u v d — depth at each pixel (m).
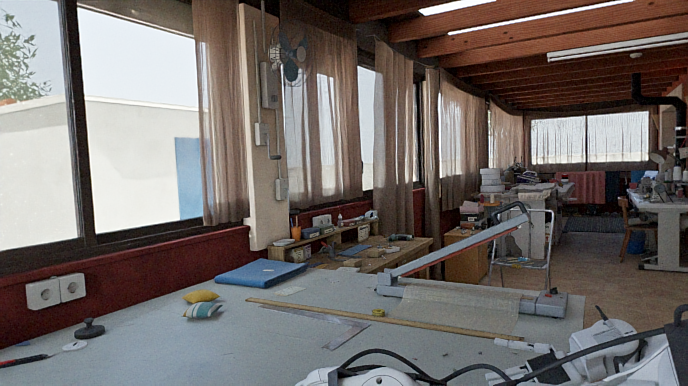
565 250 6.301
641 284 4.567
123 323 1.511
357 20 3.287
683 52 5.148
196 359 1.202
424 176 4.910
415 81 4.773
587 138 9.917
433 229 4.620
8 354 1.290
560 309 1.373
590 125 9.847
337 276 2.012
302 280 1.968
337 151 3.138
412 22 3.806
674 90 7.086
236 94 2.248
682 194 5.472
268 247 2.435
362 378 0.467
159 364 1.181
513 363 1.101
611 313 3.790
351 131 3.245
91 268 1.647
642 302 4.030
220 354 1.228
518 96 8.086
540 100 9.208
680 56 5.165
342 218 3.262
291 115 2.637
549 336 1.254
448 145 5.239
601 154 9.790
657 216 5.453
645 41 4.170
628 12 3.615
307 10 2.777
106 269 1.698
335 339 1.291
